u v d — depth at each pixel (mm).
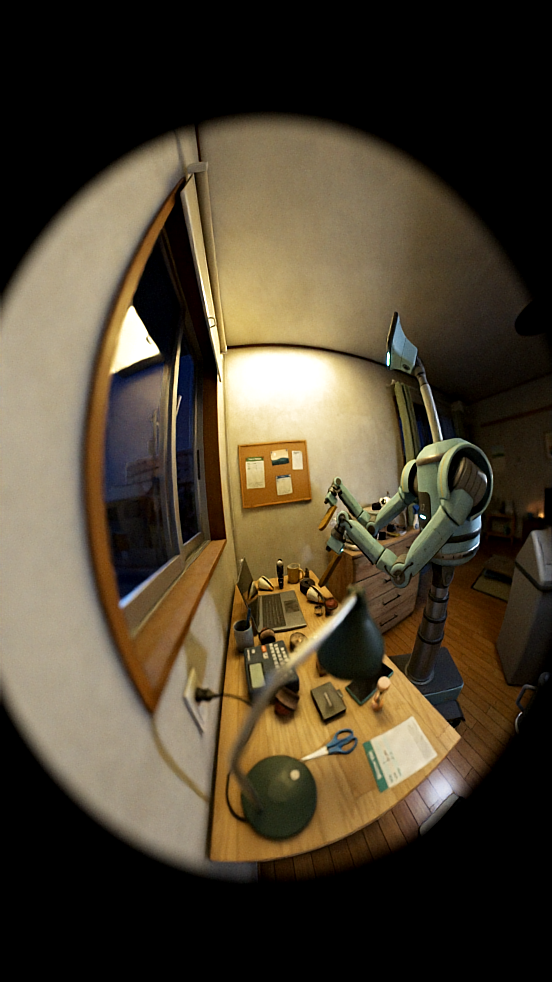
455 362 1074
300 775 144
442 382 1557
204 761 155
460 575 1291
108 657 89
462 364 1039
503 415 1071
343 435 1524
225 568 883
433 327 812
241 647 544
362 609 212
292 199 282
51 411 56
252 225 409
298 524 1481
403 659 661
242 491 1409
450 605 1014
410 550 506
